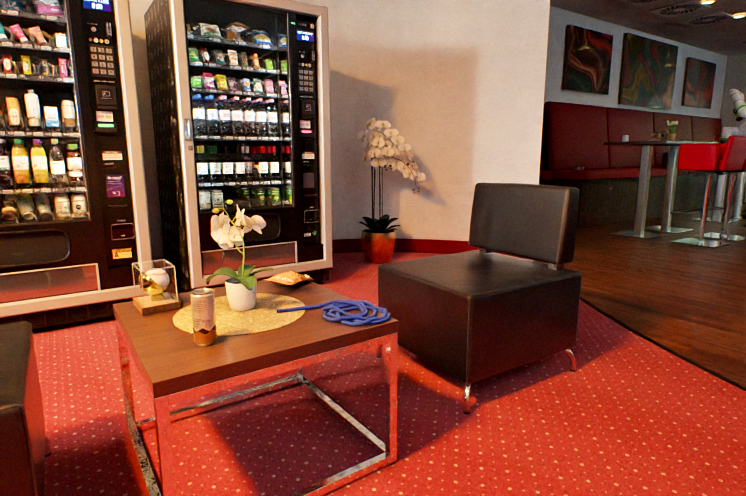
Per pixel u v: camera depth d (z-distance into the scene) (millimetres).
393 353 1307
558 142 6077
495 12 3878
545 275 1827
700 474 1321
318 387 1830
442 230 4329
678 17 6370
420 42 4083
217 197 2952
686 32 7144
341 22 4055
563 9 5996
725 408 1666
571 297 1869
